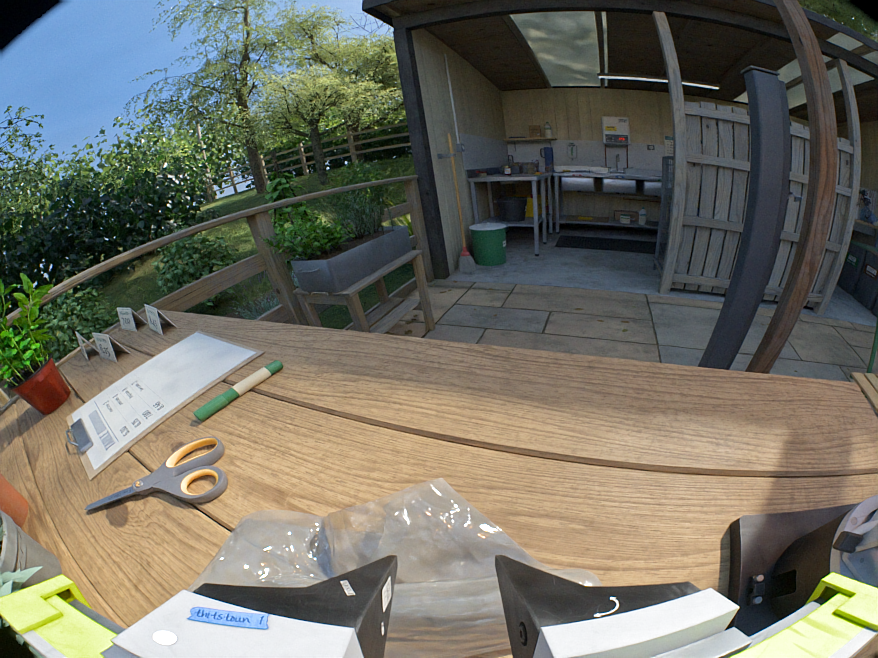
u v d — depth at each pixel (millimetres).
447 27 1526
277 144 11250
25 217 1854
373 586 63
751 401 266
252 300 2909
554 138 3300
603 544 174
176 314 643
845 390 239
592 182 3302
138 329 598
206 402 347
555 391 324
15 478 176
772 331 857
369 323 1656
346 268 1239
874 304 1591
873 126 931
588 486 221
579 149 3476
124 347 519
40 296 293
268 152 11013
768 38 639
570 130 3334
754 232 756
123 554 146
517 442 271
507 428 286
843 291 2006
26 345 273
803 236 641
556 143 3516
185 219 4942
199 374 396
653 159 3221
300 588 55
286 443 285
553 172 3502
